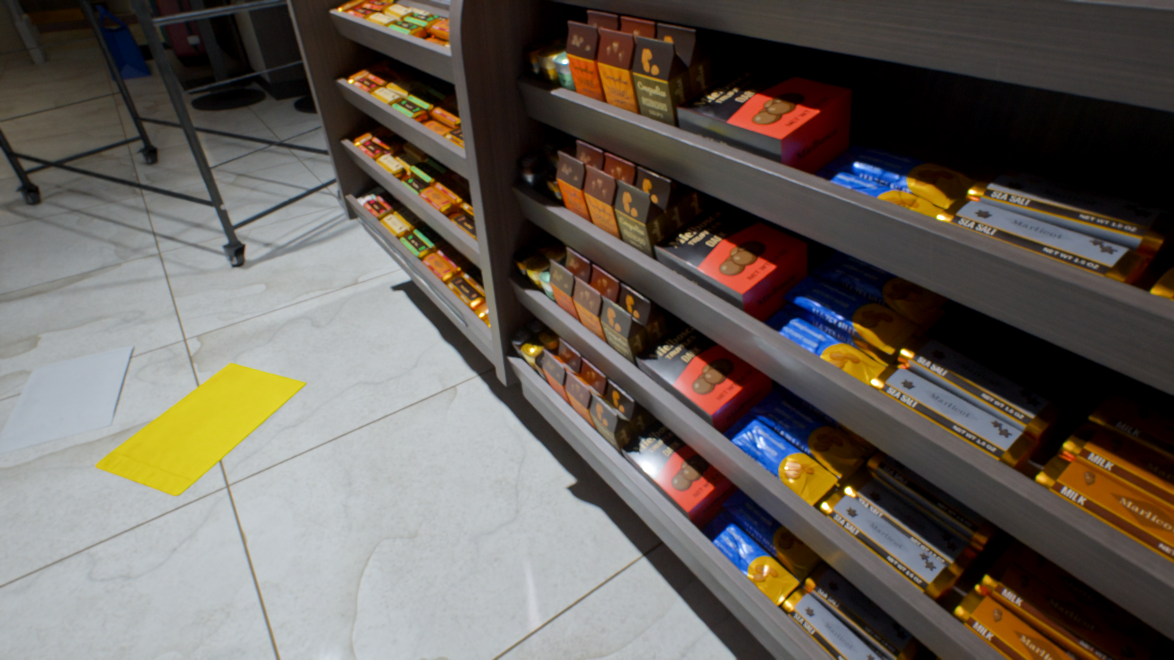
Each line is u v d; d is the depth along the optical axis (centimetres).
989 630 48.3
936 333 57.3
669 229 69.1
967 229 42.3
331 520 113.6
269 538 110.6
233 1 360.1
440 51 98.8
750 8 52.1
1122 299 35.3
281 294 180.2
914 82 55.9
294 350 157.3
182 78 369.5
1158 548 37.9
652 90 61.9
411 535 110.5
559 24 82.7
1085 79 35.8
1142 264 37.3
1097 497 40.7
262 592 101.9
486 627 96.1
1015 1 36.3
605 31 64.8
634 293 74.7
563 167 76.8
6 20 473.3
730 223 67.0
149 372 151.2
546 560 105.6
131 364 154.1
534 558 106.0
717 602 98.7
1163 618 38.2
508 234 93.3
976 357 54.5
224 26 394.5
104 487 121.3
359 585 102.6
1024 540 44.4
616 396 83.4
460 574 103.8
